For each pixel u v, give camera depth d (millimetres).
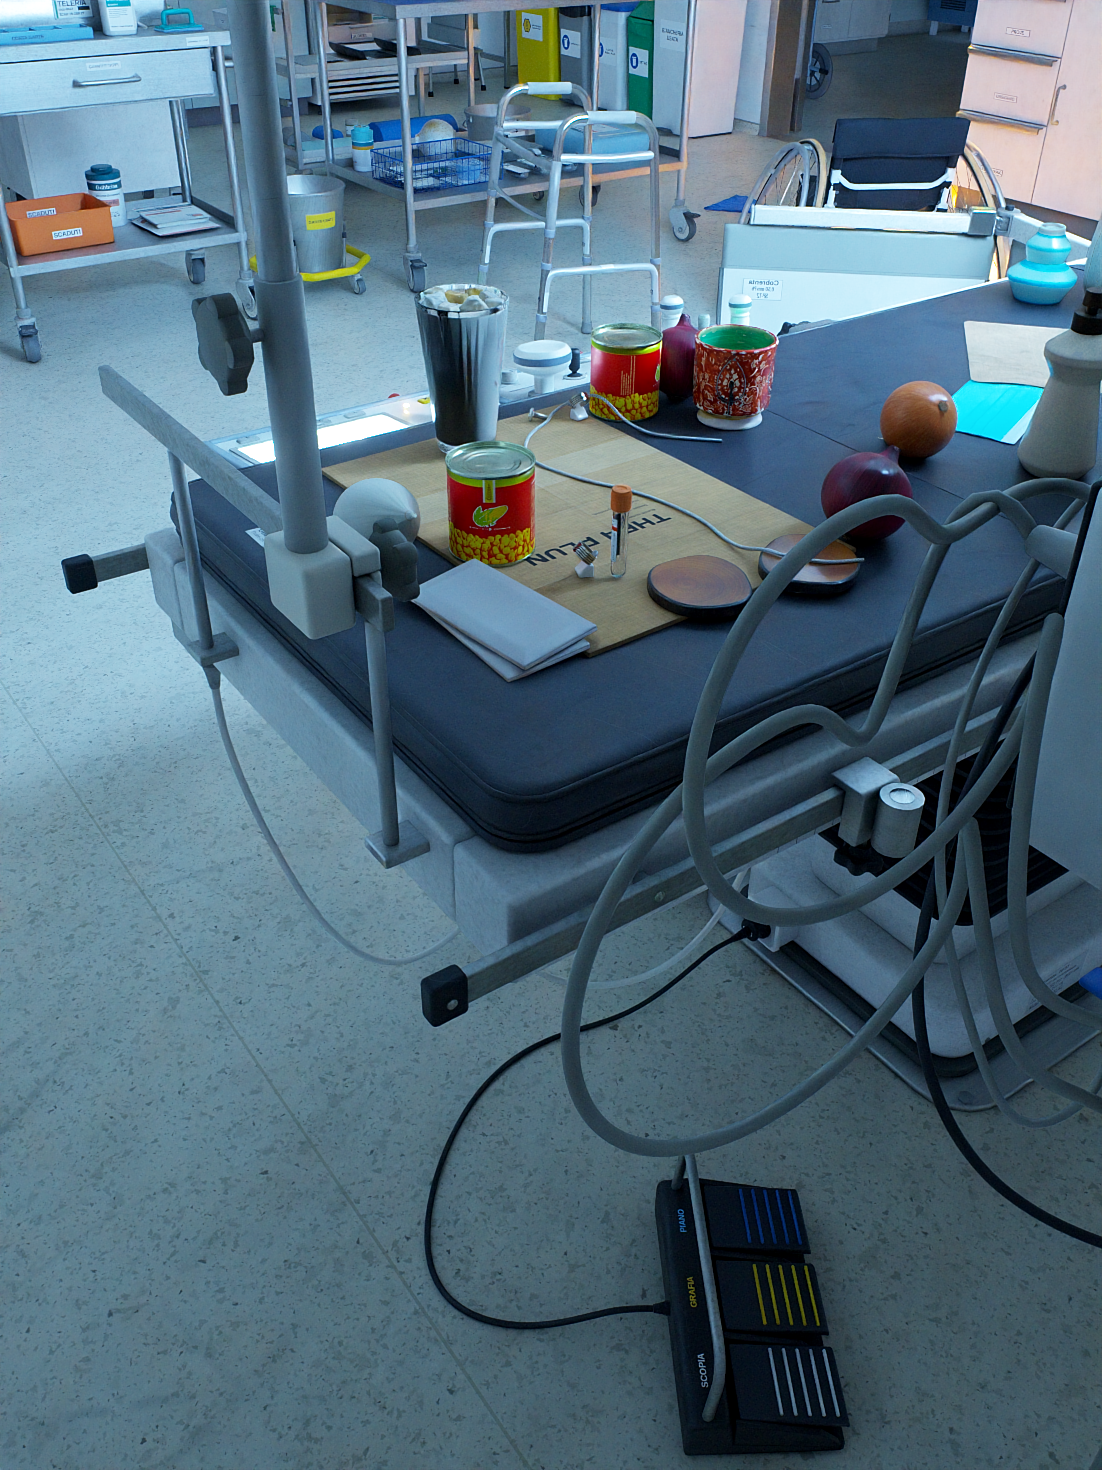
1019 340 1611
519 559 1108
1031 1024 1836
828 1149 1691
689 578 1069
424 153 4978
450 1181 1644
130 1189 1629
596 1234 1586
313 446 776
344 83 7285
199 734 2429
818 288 2608
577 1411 1410
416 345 4205
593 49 5300
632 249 5161
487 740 909
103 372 1116
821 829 1043
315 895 2073
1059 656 503
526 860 891
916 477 1274
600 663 989
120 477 3352
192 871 2116
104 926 2010
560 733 916
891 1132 1714
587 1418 1404
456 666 984
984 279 2562
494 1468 1360
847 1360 1460
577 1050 491
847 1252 1570
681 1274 1474
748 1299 1458
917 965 587
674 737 921
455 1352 1462
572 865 887
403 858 928
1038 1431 1399
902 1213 1615
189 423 3650
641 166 5015
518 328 4356
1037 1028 1851
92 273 4805
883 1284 1536
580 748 902
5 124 5053
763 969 1953
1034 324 1666
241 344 704
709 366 1331
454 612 1024
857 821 991
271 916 2033
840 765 1014
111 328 4304
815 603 1069
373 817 1013
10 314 4408
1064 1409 1418
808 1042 1838
